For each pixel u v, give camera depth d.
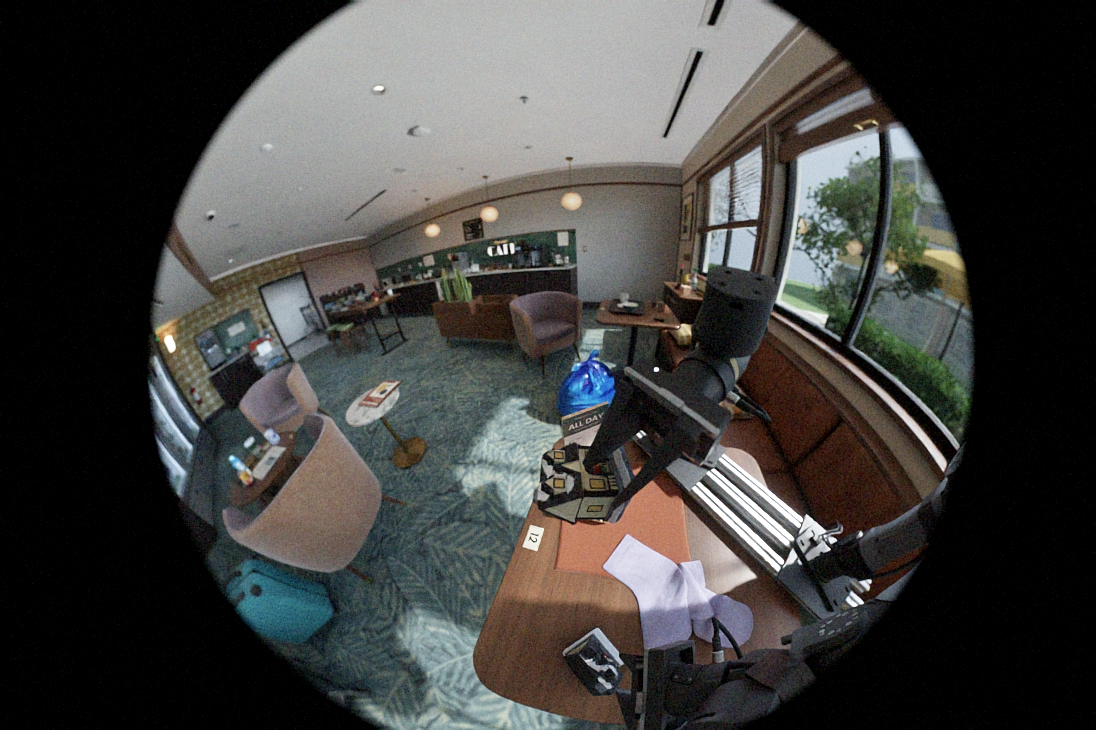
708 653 0.102
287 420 0.971
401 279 4.372
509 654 0.142
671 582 0.229
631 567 0.271
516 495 1.052
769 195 0.783
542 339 1.936
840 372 0.462
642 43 0.423
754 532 0.263
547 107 1.193
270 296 3.252
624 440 0.200
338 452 0.554
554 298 2.266
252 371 1.730
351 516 0.508
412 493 0.999
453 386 2.017
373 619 0.330
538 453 1.316
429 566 0.648
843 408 0.384
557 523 0.365
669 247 3.096
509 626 0.186
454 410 1.700
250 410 0.688
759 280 0.125
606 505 0.178
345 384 2.082
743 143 0.837
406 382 2.103
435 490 1.041
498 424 1.557
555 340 2.020
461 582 0.611
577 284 3.896
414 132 1.103
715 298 0.133
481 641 0.156
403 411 1.673
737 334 0.131
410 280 4.329
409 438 1.379
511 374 2.171
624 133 1.646
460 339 3.105
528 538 0.337
